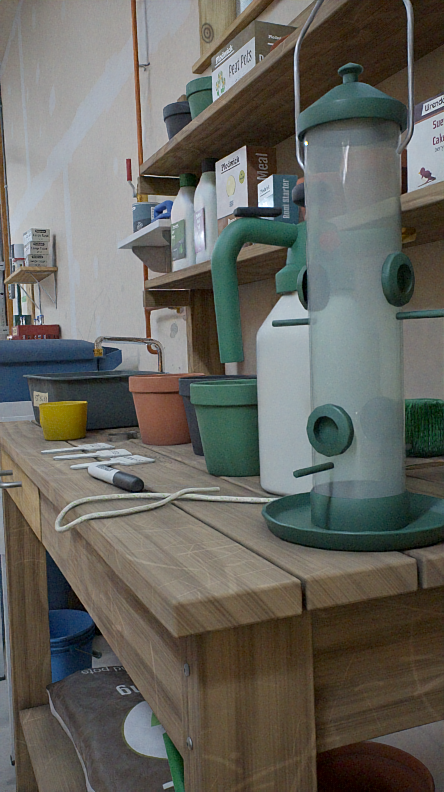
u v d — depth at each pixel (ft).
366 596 1.658
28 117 15.163
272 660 1.622
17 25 15.653
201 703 1.565
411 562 1.701
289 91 3.857
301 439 2.358
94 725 4.523
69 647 6.670
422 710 1.824
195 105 4.783
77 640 6.737
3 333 19.859
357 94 1.809
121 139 8.823
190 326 5.820
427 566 1.718
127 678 5.161
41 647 5.493
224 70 4.335
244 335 5.853
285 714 1.641
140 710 4.631
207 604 1.502
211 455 2.872
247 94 3.878
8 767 6.018
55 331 13.257
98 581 2.475
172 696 1.762
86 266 11.045
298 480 2.374
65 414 4.147
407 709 1.807
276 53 3.436
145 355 8.457
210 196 4.841
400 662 1.792
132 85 8.264
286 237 2.441
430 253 3.696
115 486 2.734
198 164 5.315
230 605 1.521
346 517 1.890
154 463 3.241
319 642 1.703
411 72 1.806
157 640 1.854
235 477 2.824
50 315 14.278
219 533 1.997
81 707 4.758
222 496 2.386
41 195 14.342
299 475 1.792
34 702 5.497
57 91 12.206
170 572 1.669
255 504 2.340
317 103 1.848
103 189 9.788
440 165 2.770
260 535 1.960
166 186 5.657
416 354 3.845
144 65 7.679
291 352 2.350
